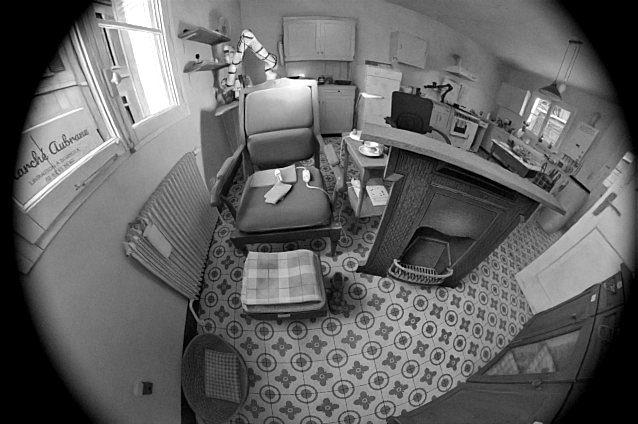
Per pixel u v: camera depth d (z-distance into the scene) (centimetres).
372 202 128.9
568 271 39.3
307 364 69.8
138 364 24.4
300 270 73.7
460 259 75.6
